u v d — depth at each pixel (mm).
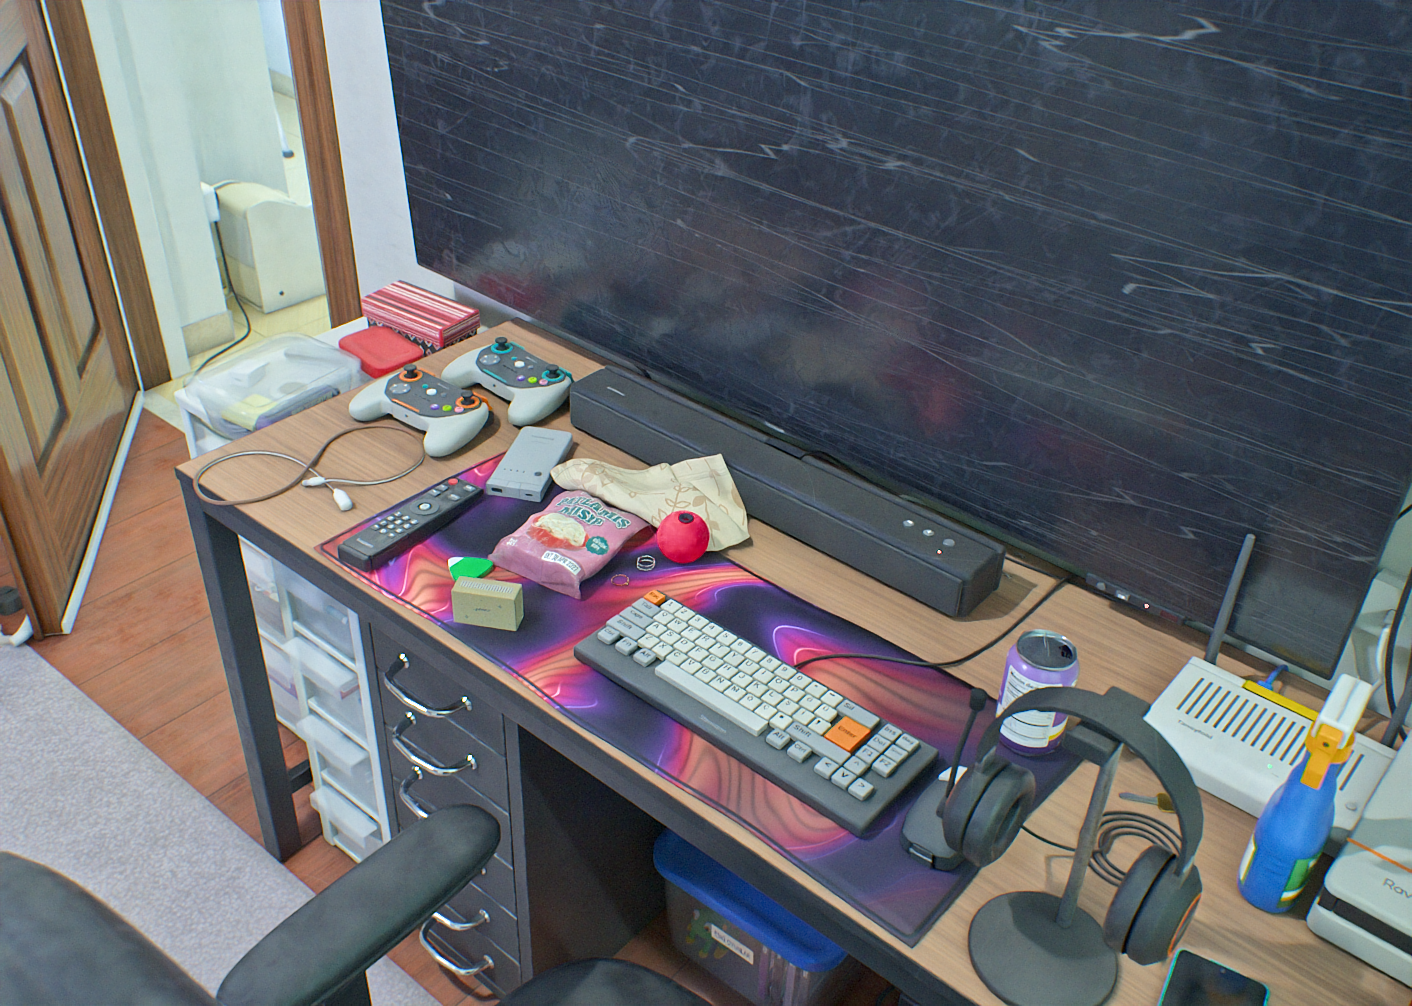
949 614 1430
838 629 1413
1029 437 1395
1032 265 1297
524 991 1334
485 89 1705
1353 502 1197
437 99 1777
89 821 2061
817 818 1197
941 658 1386
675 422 1631
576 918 1766
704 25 1426
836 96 1356
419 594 1436
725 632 1365
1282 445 1215
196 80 3302
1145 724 926
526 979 1752
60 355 2528
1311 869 1110
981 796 1020
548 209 1733
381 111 2017
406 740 1680
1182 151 1150
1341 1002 1068
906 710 1315
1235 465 1255
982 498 1475
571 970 1353
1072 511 1403
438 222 1904
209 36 3284
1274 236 1133
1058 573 1514
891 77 1304
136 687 2313
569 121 1631
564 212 1715
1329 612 1263
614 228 1666
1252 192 1128
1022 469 1420
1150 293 1230
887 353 1468
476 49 1681
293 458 1642
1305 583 1265
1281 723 1275
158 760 2168
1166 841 1196
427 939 1824
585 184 1664
